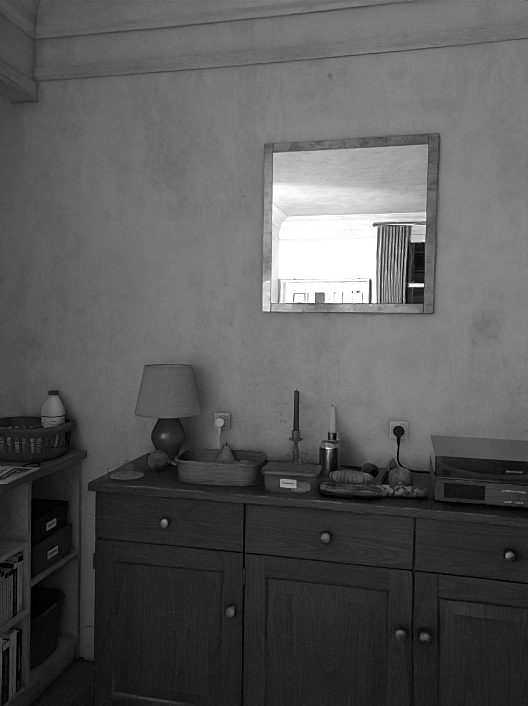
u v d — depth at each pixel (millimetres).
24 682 2171
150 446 2420
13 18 2316
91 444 2478
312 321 2254
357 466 2213
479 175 2104
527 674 1690
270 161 2248
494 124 2088
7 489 1990
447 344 2149
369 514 1769
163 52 2344
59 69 2421
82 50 2418
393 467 2158
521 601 1685
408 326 2177
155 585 1931
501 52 2075
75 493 2479
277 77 2249
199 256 2343
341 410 2242
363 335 2214
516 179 2079
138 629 1949
